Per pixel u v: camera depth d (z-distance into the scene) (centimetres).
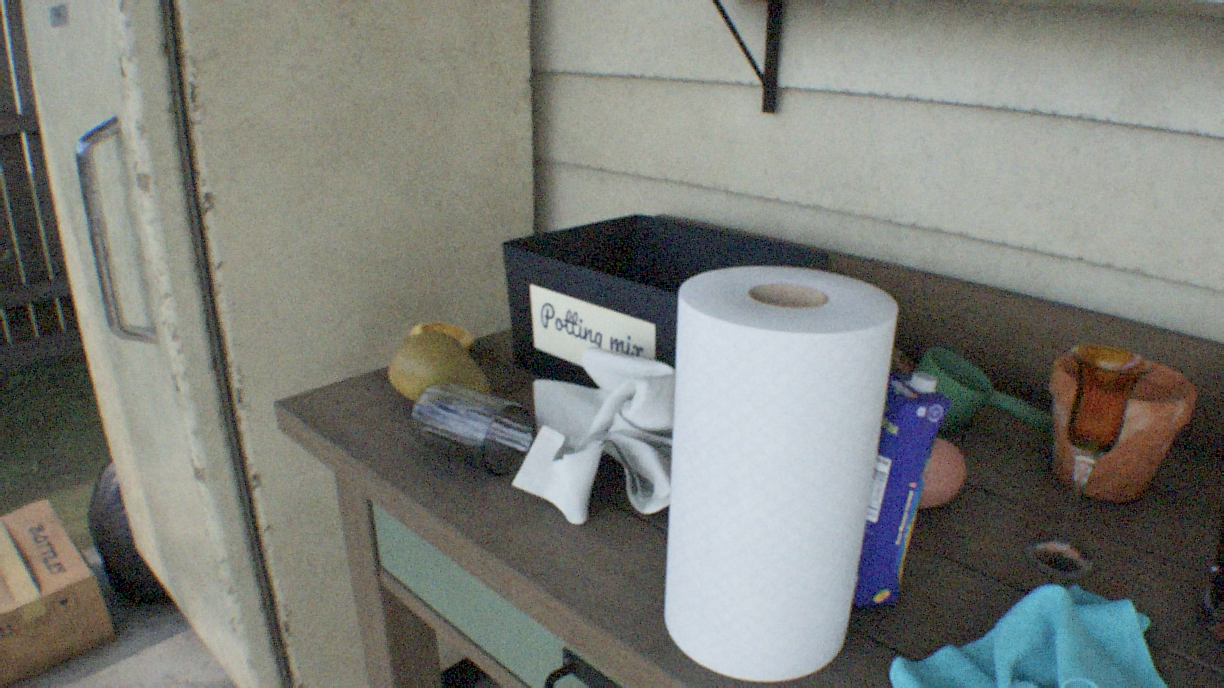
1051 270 87.6
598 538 63.4
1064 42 79.6
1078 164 82.3
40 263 299.1
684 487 48.0
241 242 101.9
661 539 63.4
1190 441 78.0
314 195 107.5
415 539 79.9
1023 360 88.9
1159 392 69.8
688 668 50.2
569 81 132.6
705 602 48.8
